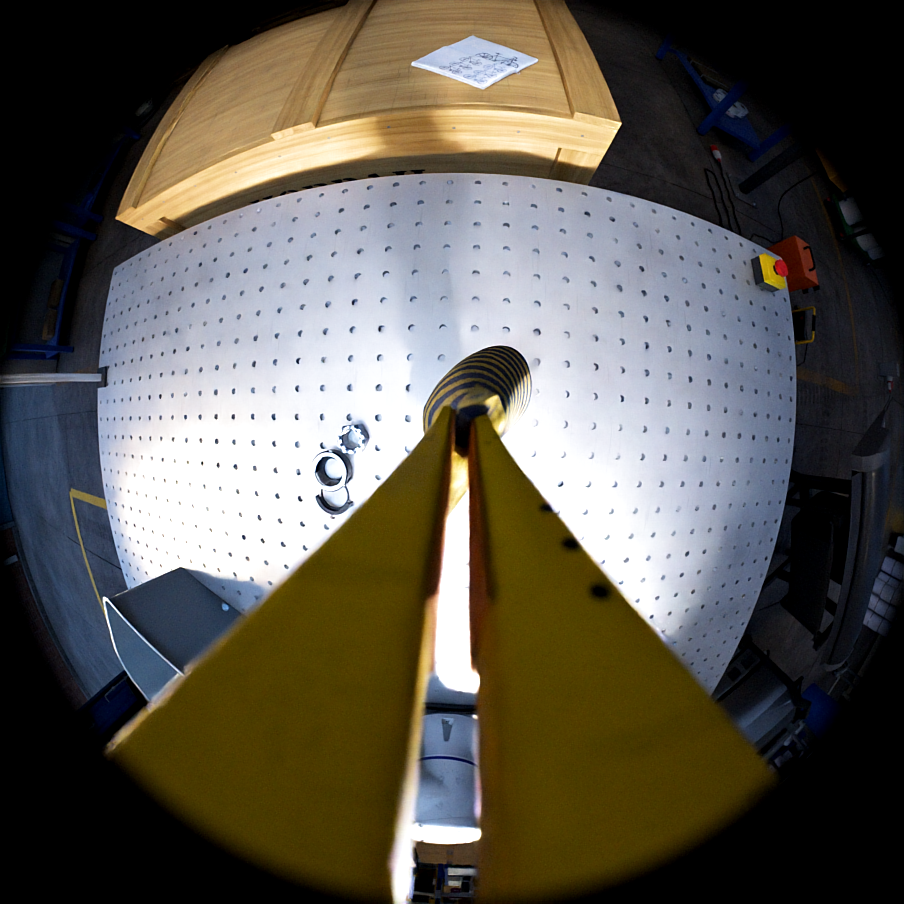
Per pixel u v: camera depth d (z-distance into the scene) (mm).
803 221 1071
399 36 322
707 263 482
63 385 1423
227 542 588
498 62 332
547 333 518
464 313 519
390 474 57
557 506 553
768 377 504
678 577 565
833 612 760
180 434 563
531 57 321
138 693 1836
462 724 547
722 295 489
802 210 1052
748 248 466
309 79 329
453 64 330
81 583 1701
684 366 513
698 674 602
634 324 509
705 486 539
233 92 342
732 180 1094
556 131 400
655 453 536
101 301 1323
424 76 350
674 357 512
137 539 609
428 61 328
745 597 569
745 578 563
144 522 599
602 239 490
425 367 532
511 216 492
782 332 487
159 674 465
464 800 361
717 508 544
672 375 517
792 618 1456
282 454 558
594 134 385
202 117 352
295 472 562
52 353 1207
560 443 540
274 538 581
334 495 564
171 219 527
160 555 609
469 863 1115
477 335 523
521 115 369
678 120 1056
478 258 505
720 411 520
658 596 577
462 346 526
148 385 552
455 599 581
